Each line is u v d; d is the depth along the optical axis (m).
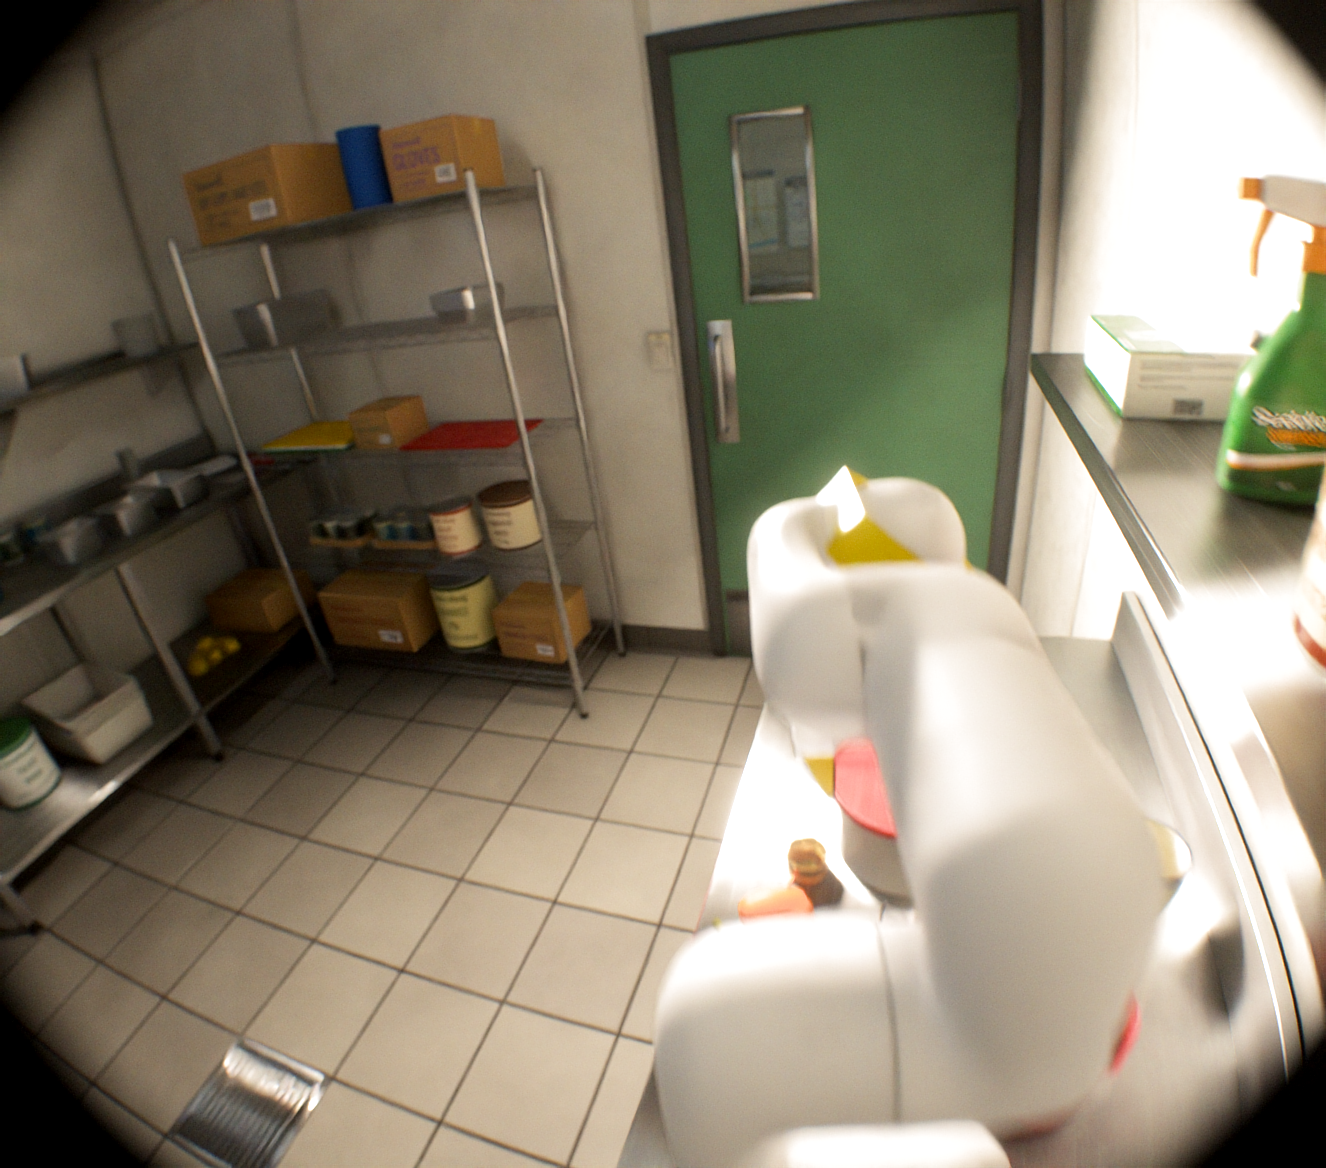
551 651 2.538
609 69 1.901
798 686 0.303
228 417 2.372
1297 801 0.242
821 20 1.690
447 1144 1.318
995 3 1.554
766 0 1.707
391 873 1.993
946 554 0.374
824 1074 0.223
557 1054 1.484
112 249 2.565
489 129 1.921
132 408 2.725
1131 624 1.061
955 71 1.666
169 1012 1.605
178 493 2.396
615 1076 1.429
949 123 1.729
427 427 2.466
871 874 0.824
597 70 1.911
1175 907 0.717
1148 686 0.965
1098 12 1.227
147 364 2.743
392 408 2.285
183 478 2.545
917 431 2.144
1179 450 0.562
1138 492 0.499
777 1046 0.228
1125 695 1.038
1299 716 0.280
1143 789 0.874
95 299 2.525
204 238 2.116
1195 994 0.625
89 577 2.015
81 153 2.368
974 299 1.919
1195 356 0.596
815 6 1.682
